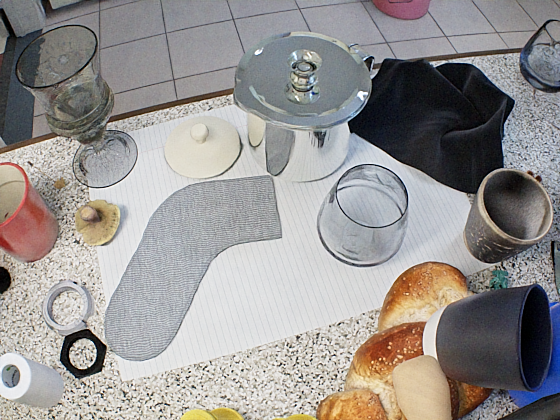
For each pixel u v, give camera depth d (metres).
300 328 0.464
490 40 1.977
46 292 0.473
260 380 0.440
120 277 0.484
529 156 0.569
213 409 0.425
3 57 1.896
